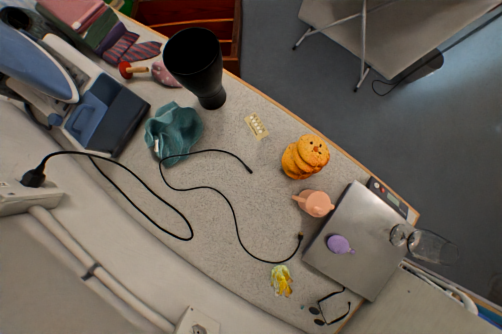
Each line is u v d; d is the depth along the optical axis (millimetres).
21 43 279
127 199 457
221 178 467
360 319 433
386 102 1379
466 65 1403
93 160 468
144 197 464
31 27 383
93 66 345
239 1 1119
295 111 1370
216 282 461
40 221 234
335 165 470
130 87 478
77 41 487
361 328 410
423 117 1375
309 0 1190
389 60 1221
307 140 389
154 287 310
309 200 385
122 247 343
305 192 429
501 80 1396
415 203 1341
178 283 366
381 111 1375
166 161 431
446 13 795
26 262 190
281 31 1403
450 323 280
